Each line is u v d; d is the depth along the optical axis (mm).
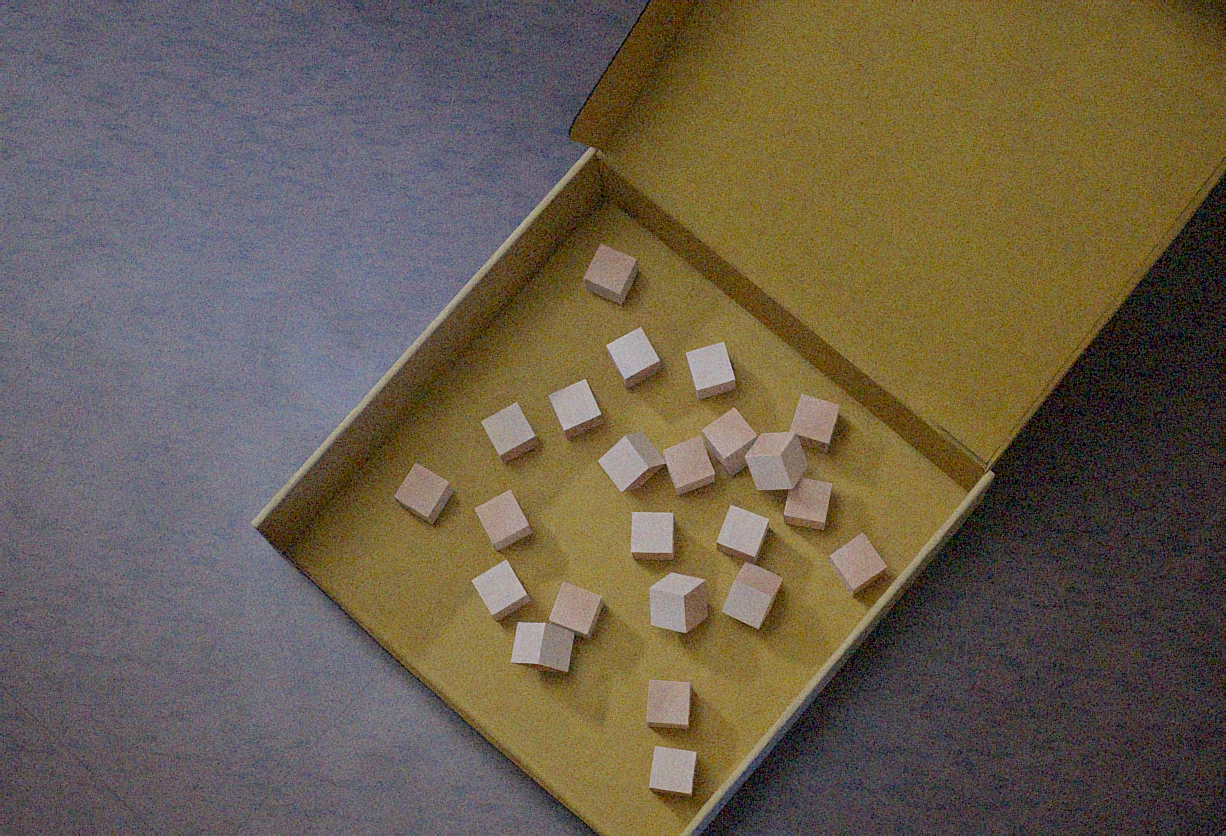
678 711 1415
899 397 1401
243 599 1473
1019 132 1335
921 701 1434
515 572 1465
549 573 1464
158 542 1485
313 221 1530
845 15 1362
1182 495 1455
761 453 1430
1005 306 1360
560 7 1557
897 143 1366
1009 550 1453
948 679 1436
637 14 1552
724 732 1435
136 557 1483
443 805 1435
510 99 1543
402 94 1548
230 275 1525
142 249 1532
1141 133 1305
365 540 1476
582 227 1518
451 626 1460
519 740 1441
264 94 1554
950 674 1437
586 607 1433
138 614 1474
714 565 1459
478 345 1503
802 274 1409
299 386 1504
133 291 1526
